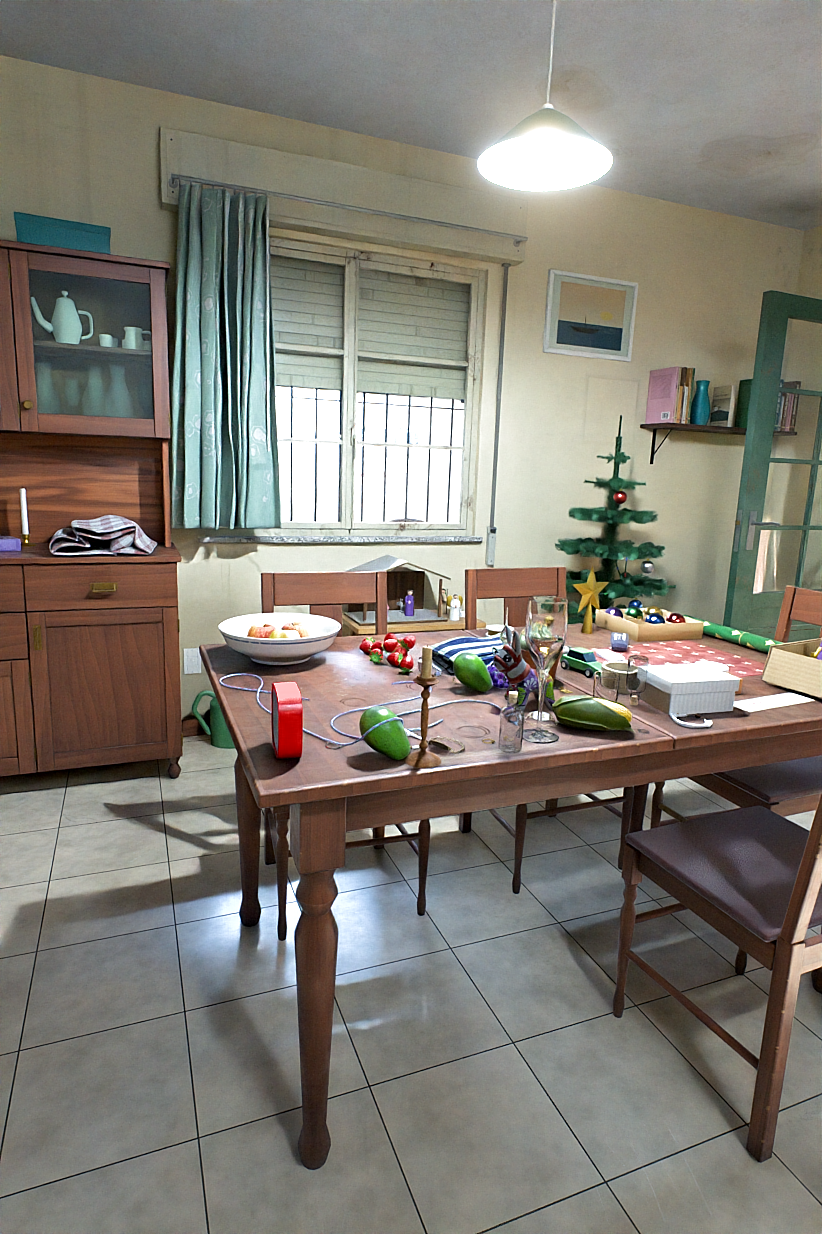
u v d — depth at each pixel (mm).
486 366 3420
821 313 3267
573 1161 1293
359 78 2579
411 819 1209
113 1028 1556
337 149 2987
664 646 1993
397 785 1096
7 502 2757
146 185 2755
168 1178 1236
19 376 2473
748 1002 1704
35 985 1674
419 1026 1593
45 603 2467
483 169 1667
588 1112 1394
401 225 3050
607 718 1287
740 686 1572
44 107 2590
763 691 1601
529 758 1183
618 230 3543
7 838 2309
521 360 3482
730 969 1817
